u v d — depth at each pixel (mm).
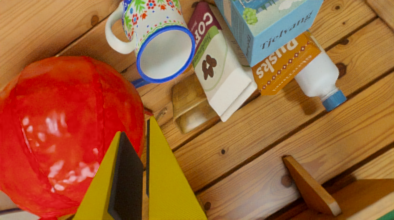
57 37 259
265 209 503
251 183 528
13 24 223
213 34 298
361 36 559
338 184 477
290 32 236
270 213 497
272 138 546
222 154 570
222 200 536
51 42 260
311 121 546
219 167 562
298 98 557
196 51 334
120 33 300
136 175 78
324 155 502
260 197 513
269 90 386
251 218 505
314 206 429
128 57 346
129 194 66
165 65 288
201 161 580
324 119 525
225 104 310
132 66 368
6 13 212
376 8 559
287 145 531
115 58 333
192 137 617
